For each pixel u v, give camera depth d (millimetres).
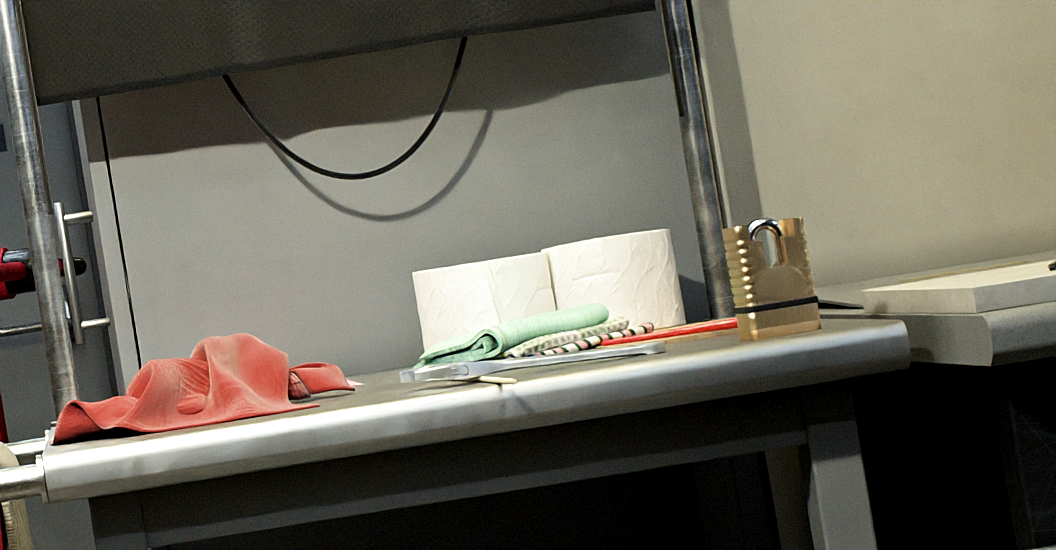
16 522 2211
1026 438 1969
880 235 2599
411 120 2618
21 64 2510
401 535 2610
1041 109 2599
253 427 2019
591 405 2012
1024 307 1915
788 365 2010
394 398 2037
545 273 2467
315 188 2618
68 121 7773
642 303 2438
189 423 2102
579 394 2012
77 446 2069
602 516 2607
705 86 2604
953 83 2600
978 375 2044
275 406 2135
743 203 2601
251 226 2618
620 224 2613
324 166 2618
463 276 2443
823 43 2603
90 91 2505
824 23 2603
